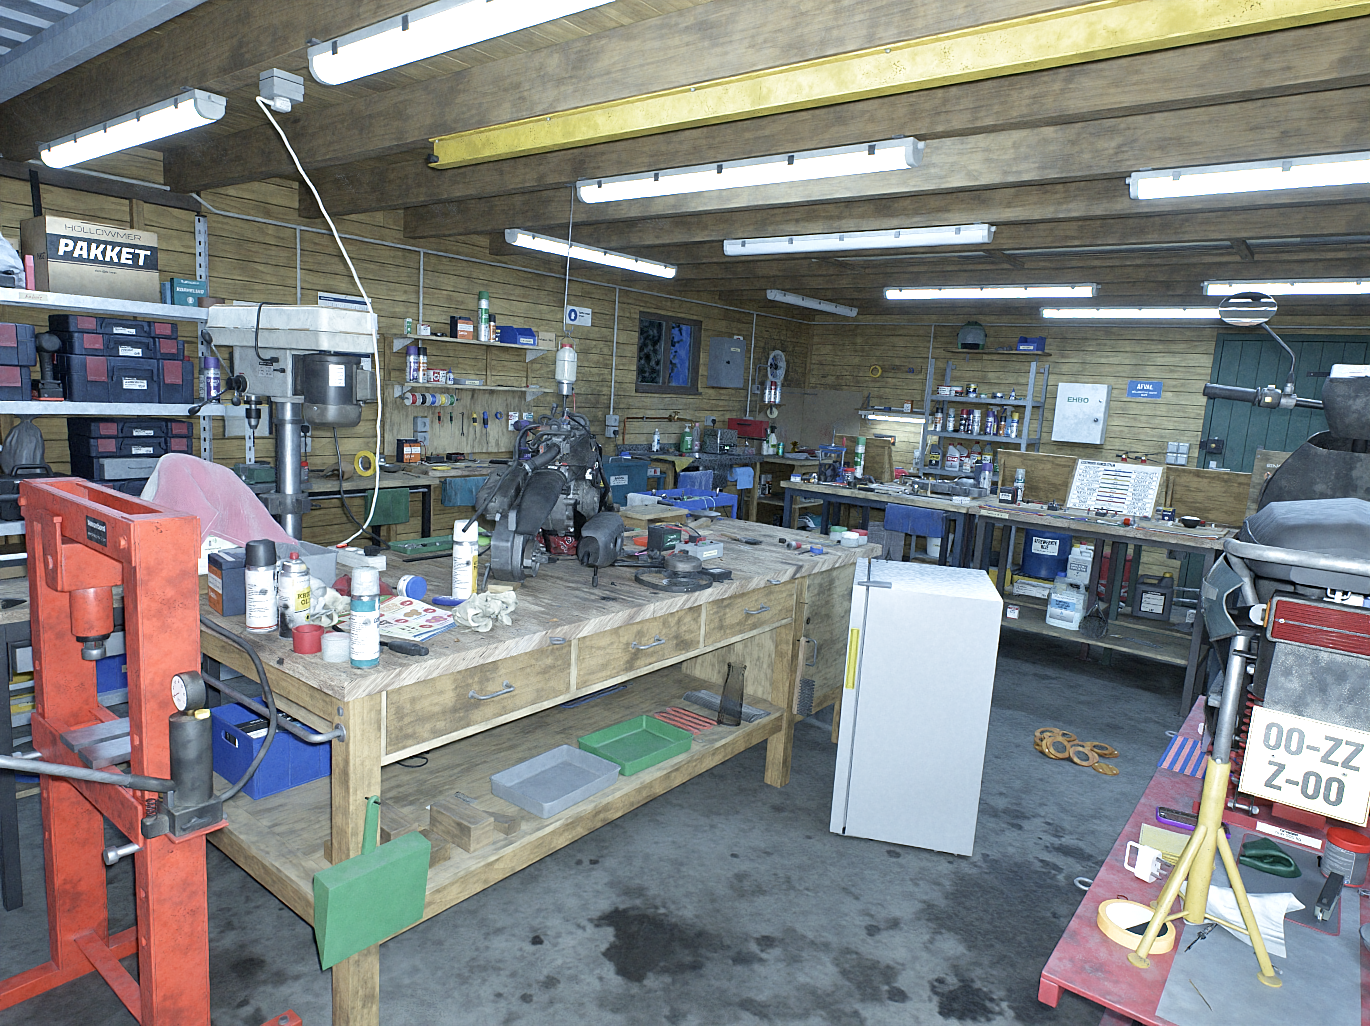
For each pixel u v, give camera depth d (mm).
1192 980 1448
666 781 2581
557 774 2460
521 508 2304
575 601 2306
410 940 2182
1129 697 4375
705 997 2045
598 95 2191
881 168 2387
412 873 1784
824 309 6633
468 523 2168
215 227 3966
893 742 2731
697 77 1998
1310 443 2225
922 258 4580
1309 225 3212
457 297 5064
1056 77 2069
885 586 2671
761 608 2842
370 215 4558
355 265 4533
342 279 4487
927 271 4767
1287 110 2274
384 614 2059
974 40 1636
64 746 1747
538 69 2315
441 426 5079
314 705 1784
